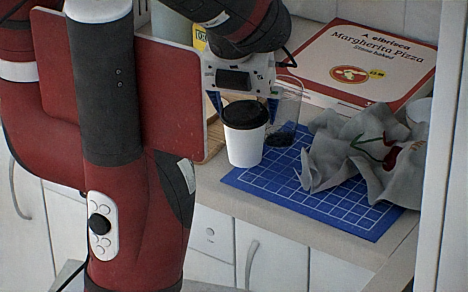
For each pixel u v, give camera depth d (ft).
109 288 5.179
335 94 6.867
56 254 7.641
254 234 6.405
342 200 6.198
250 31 5.139
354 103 6.782
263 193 6.268
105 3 4.458
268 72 6.004
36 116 5.241
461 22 2.475
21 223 7.683
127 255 5.078
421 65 7.101
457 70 2.545
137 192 4.944
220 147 6.611
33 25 4.842
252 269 6.574
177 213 5.114
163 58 4.558
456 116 2.629
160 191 5.070
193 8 4.859
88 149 4.817
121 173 4.850
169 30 7.317
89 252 5.221
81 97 4.665
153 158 5.080
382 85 6.931
